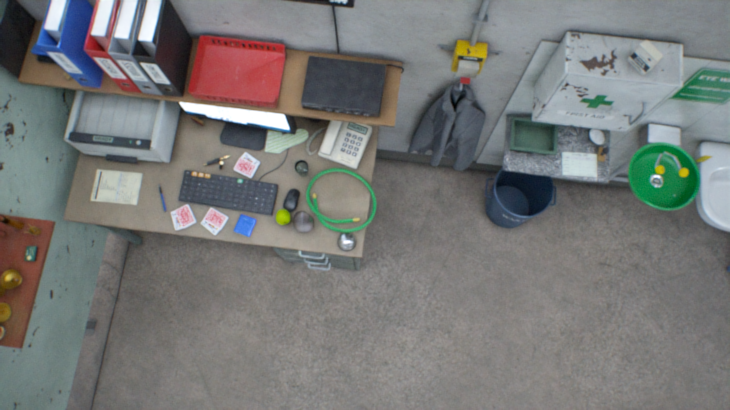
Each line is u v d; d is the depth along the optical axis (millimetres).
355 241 2625
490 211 3327
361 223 2667
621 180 3241
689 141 2713
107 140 2556
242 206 2669
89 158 2747
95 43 2076
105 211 2684
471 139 2849
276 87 2315
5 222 2216
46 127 2603
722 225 2580
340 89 2260
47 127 2610
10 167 2393
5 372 2525
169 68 2145
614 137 2777
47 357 2837
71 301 2995
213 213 2663
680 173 2451
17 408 2644
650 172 2596
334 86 2264
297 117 2794
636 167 2598
